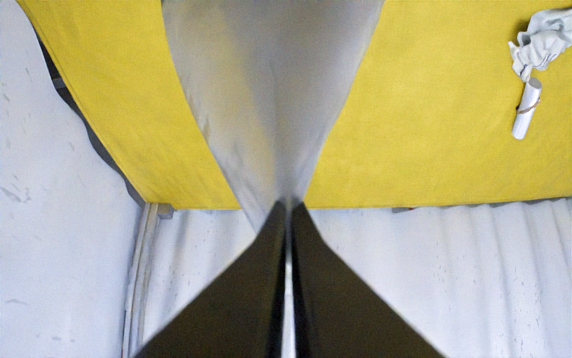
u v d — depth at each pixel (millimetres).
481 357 499
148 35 340
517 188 636
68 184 430
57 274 385
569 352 486
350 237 687
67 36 320
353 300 56
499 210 703
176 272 633
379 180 604
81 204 475
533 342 498
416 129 483
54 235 385
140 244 626
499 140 497
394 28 338
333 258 70
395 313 52
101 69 375
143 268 597
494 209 709
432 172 581
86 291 444
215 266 655
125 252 619
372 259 634
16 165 313
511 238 652
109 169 564
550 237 639
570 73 352
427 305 580
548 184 624
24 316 286
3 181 287
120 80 395
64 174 412
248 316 52
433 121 466
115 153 533
